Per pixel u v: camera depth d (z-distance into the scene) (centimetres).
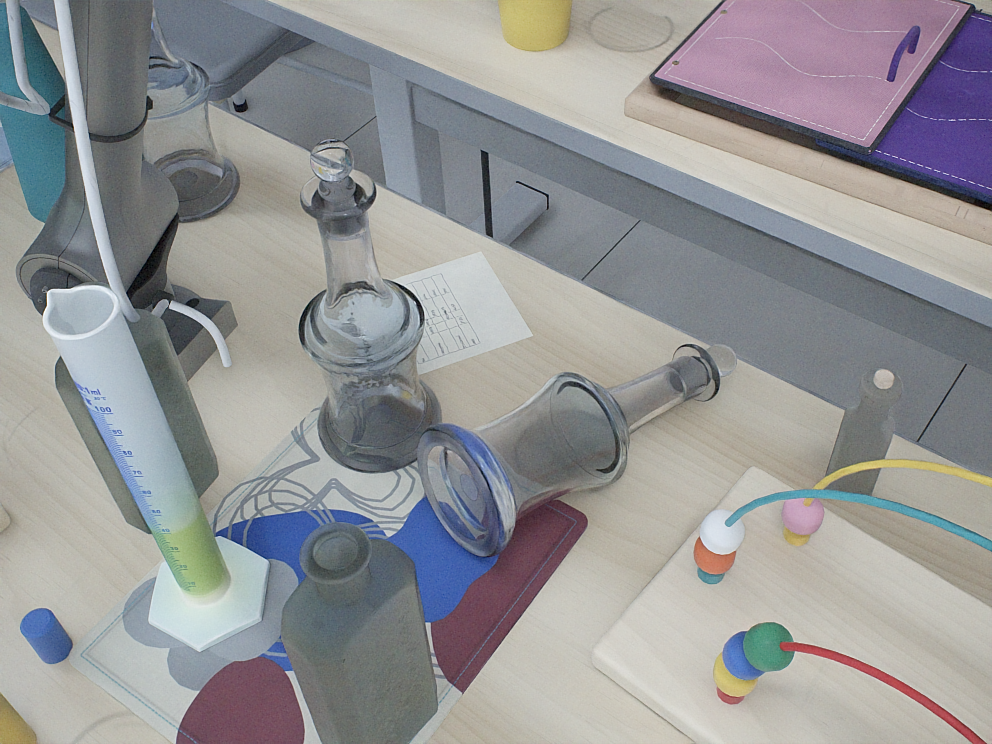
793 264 129.6
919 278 77.4
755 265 133.4
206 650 66.4
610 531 71.1
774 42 90.3
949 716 48.9
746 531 68.1
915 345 178.5
